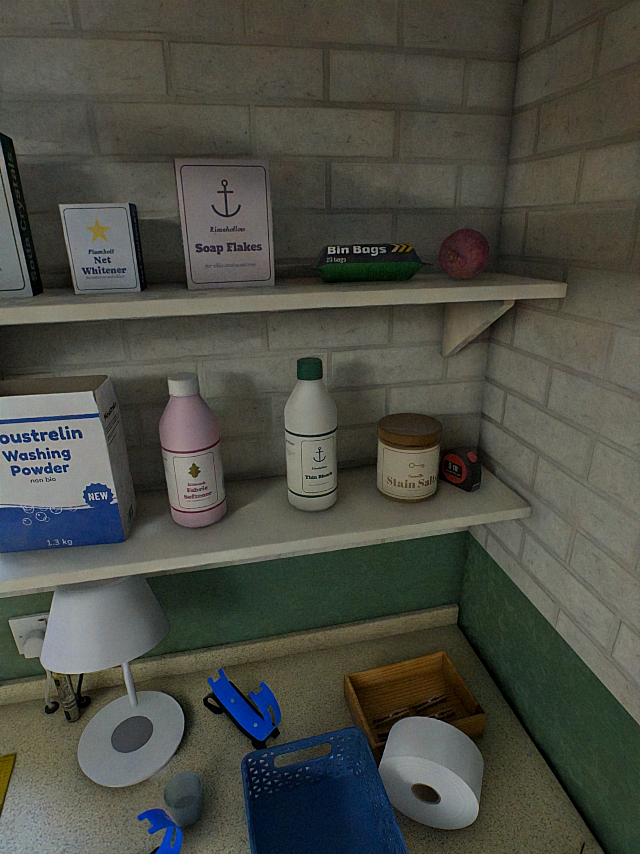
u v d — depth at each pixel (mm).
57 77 648
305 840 742
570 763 804
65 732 919
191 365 828
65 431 664
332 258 687
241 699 947
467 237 705
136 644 745
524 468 861
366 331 873
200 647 1048
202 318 804
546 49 699
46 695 946
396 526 772
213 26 665
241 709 933
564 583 782
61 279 738
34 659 969
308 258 806
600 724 726
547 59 700
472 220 842
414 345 903
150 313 579
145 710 945
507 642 969
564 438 751
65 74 649
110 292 650
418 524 779
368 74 728
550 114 707
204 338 816
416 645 1108
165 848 717
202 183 623
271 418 894
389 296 635
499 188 832
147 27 650
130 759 854
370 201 795
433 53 736
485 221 848
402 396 936
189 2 650
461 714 933
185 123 700
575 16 639
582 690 760
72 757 874
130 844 744
